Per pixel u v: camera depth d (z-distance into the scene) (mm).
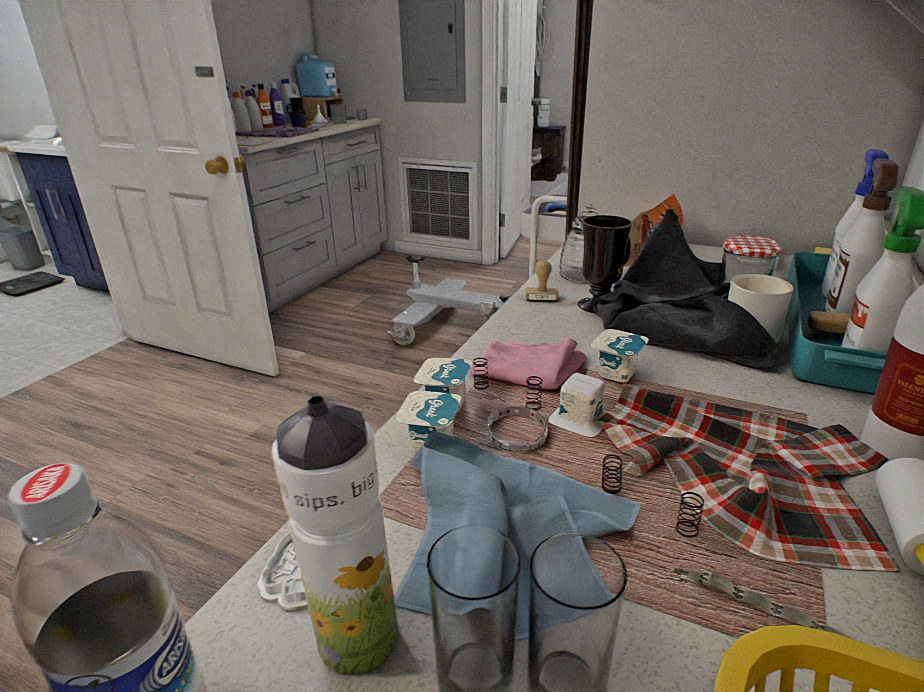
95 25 2192
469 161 3671
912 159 1074
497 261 3967
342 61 3748
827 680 353
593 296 1007
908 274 708
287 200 3137
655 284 994
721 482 594
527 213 1704
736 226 1266
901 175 1108
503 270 3815
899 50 1034
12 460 2132
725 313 843
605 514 568
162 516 1866
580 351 840
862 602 479
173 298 2693
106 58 2242
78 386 2590
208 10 1976
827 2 1047
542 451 659
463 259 3977
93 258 3380
